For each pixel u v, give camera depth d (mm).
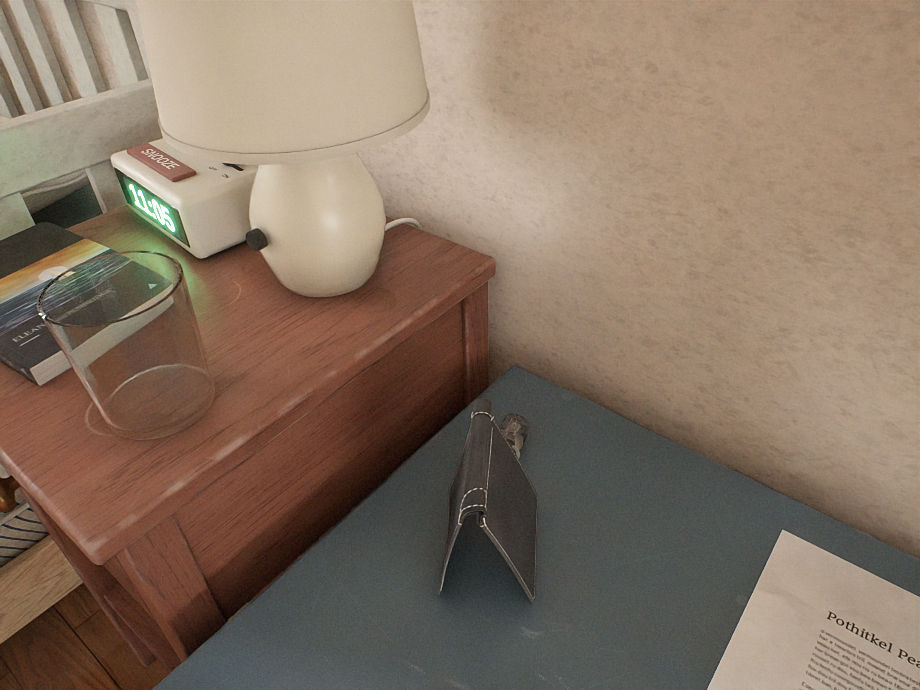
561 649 411
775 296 469
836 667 397
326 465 524
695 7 406
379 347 496
